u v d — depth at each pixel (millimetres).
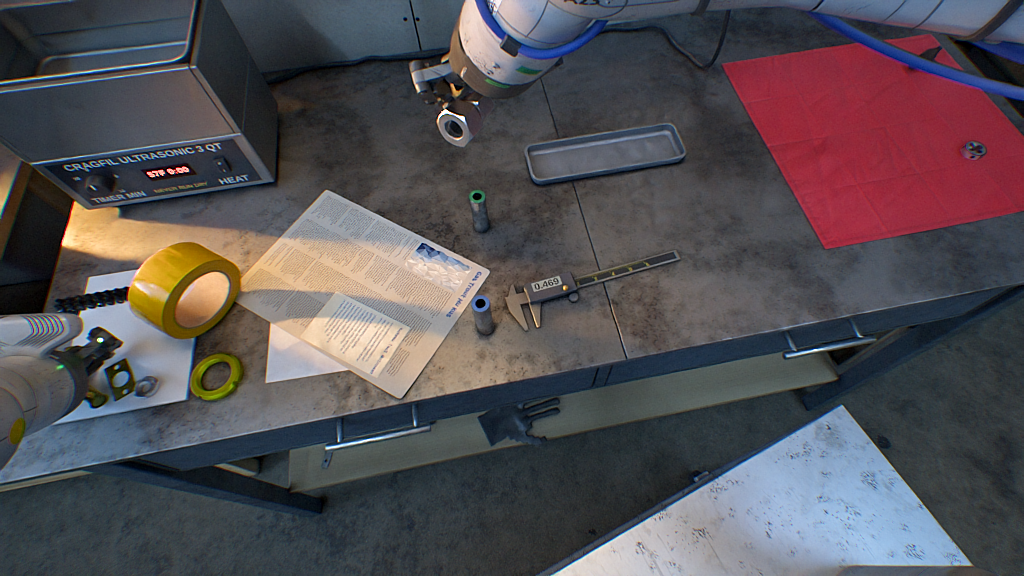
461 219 765
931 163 804
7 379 416
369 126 859
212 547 1363
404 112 873
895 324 914
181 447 612
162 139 682
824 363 1358
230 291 681
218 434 617
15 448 365
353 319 686
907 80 893
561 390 862
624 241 743
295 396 638
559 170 807
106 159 691
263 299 703
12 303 1270
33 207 1104
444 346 668
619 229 753
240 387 645
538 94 891
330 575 1329
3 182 809
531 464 1454
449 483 1432
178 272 597
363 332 677
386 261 730
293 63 934
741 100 876
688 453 1463
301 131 855
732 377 1343
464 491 1422
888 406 1521
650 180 796
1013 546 1344
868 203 769
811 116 856
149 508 1411
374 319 686
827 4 205
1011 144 821
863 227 748
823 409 1519
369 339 672
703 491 703
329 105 883
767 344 866
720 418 1510
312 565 1340
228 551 1358
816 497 698
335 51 930
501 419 1295
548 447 1476
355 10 873
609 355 659
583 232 751
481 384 643
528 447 1476
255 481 1078
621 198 780
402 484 1432
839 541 672
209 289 684
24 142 647
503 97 415
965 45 1144
